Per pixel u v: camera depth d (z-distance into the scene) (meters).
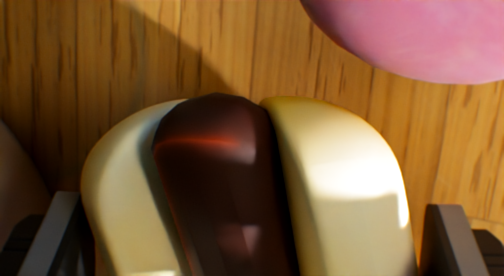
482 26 0.158
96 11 0.213
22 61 0.225
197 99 0.168
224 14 0.204
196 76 0.212
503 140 0.197
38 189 0.228
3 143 0.223
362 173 0.163
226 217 0.169
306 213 0.164
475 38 0.159
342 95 0.204
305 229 0.167
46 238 0.175
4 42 0.224
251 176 0.165
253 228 0.171
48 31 0.219
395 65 0.167
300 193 0.163
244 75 0.209
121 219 0.176
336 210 0.161
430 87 0.197
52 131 0.230
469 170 0.202
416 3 0.159
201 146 0.162
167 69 0.214
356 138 0.167
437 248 0.182
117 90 0.220
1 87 0.229
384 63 0.168
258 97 0.210
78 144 0.229
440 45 0.162
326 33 0.170
